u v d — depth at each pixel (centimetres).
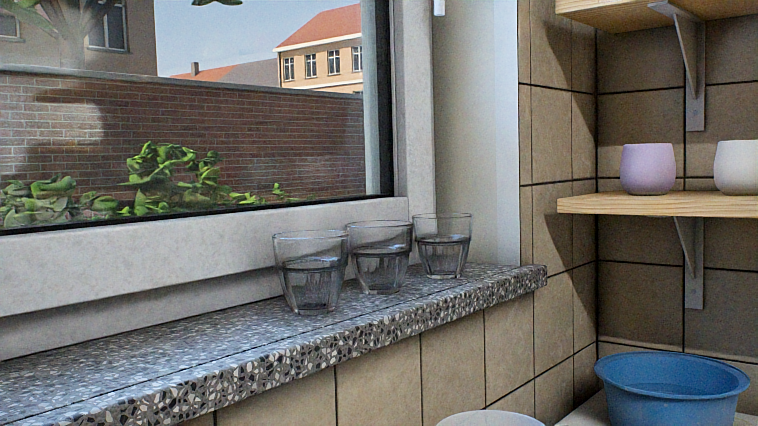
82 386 51.5
